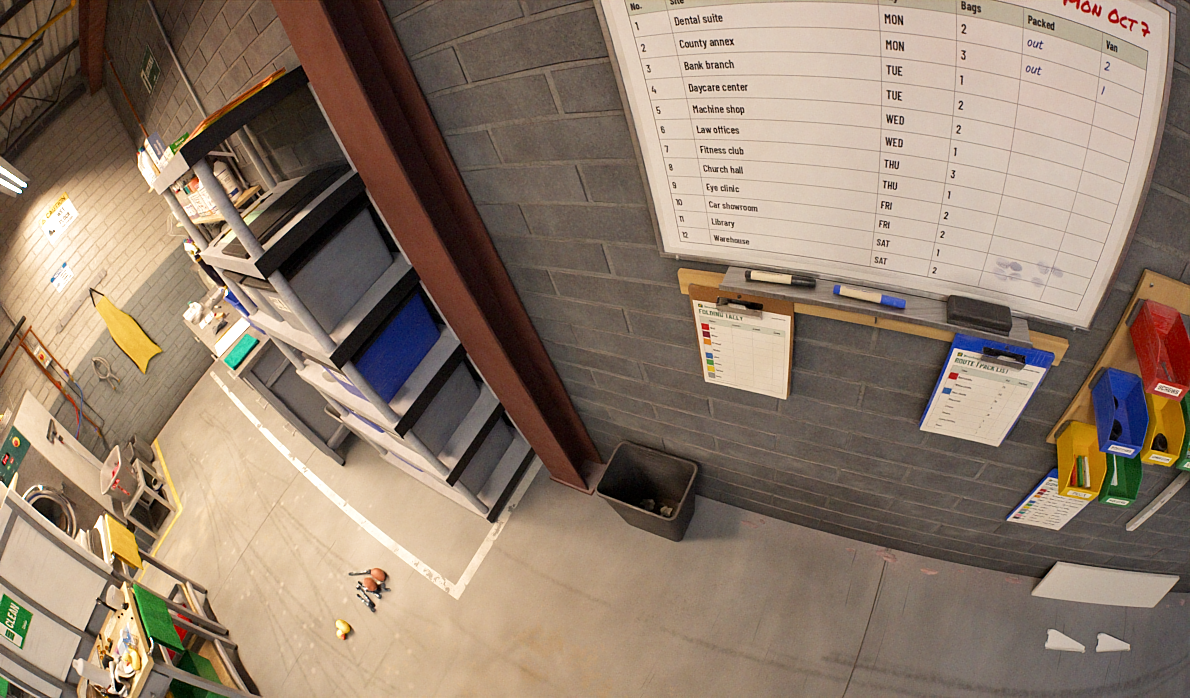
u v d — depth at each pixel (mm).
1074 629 863
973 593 1187
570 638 1578
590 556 1801
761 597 1496
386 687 1544
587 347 1423
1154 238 342
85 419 2709
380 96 939
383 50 871
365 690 1541
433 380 1595
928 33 412
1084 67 288
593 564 1773
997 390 714
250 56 1098
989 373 702
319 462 2582
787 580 1508
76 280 2508
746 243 839
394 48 855
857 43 481
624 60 677
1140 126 266
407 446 1838
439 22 775
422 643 1673
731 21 549
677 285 1043
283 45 1000
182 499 2712
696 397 1330
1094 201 392
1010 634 1010
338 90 836
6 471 1260
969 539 1149
